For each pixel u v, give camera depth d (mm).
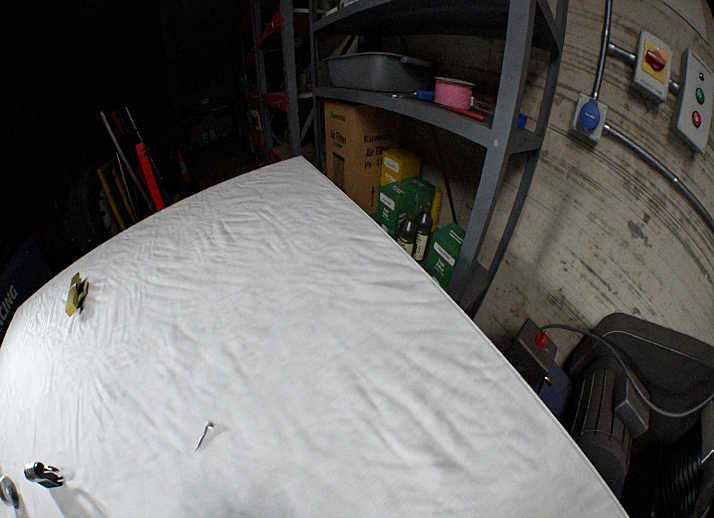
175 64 3144
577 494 91
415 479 152
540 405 174
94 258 365
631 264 265
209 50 3457
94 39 1481
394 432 185
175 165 3543
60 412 108
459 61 600
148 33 2428
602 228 340
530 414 171
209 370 220
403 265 348
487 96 565
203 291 307
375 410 201
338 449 175
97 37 1510
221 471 148
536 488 117
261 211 469
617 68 175
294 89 893
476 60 543
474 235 412
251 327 268
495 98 542
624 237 278
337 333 266
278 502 138
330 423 193
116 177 1430
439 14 440
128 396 172
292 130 993
